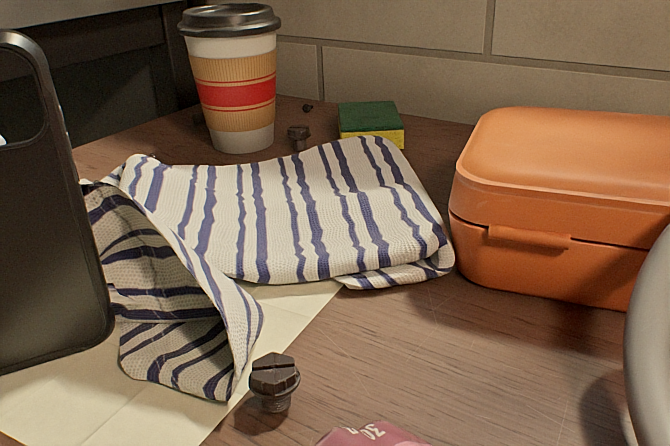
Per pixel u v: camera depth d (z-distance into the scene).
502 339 0.292
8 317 0.266
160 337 0.296
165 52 0.701
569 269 0.302
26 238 0.256
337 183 0.448
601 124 0.353
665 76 0.494
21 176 0.244
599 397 0.255
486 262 0.318
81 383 0.272
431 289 0.332
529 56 0.549
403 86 0.636
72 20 0.589
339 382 0.268
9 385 0.273
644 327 0.229
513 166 0.300
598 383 0.263
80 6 0.558
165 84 0.725
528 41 0.544
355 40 0.645
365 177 0.446
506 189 0.294
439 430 0.242
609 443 0.233
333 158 0.483
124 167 0.416
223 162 0.515
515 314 0.309
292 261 0.333
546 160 0.306
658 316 0.230
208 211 0.372
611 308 0.307
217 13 0.508
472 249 0.318
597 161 0.302
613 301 0.303
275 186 0.452
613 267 0.292
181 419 0.251
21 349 0.276
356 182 0.444
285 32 0.692
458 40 0.580
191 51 0.494
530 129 0.349
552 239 0.290
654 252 0.247
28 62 0.226
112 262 0.306
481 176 0.301
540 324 0.301
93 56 0.618
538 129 0.349
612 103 0.526
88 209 0.276
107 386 0.270
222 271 0.322
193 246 0.329
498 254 0.312
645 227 0.276
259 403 0.258
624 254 0.285
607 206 0.280
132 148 0.553
